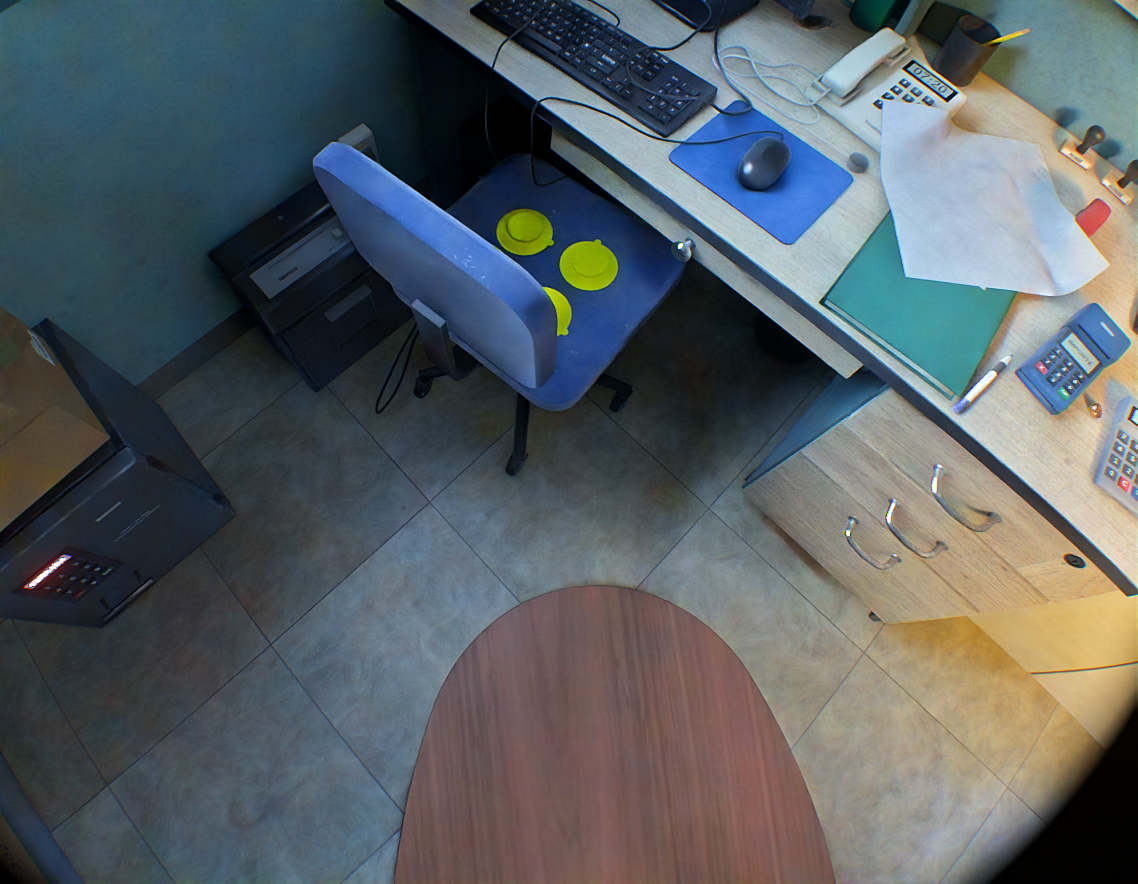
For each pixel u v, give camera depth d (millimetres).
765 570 1402
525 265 1202
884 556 1110
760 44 1092
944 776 1190
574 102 1016
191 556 1418
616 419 1566
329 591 1388
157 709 1268
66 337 1188
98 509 1045
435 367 1518
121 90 996
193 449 1533
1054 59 959
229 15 1046
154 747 1234
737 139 983
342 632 1348
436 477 1502
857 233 907
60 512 994
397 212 757
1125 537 699
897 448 904
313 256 1284
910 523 989
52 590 1087
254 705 1279
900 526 1016
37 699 1265
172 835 1157
